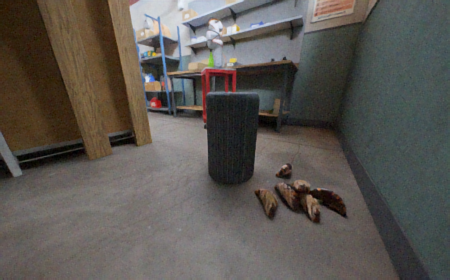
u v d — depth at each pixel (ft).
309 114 7.013
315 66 6.391
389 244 1.470
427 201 1.170
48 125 3.043
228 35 7.404
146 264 1.363
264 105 8.111
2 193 2.300
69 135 3.335
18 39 2.575
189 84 10.811
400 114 1.777
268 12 6.788
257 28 6.583
